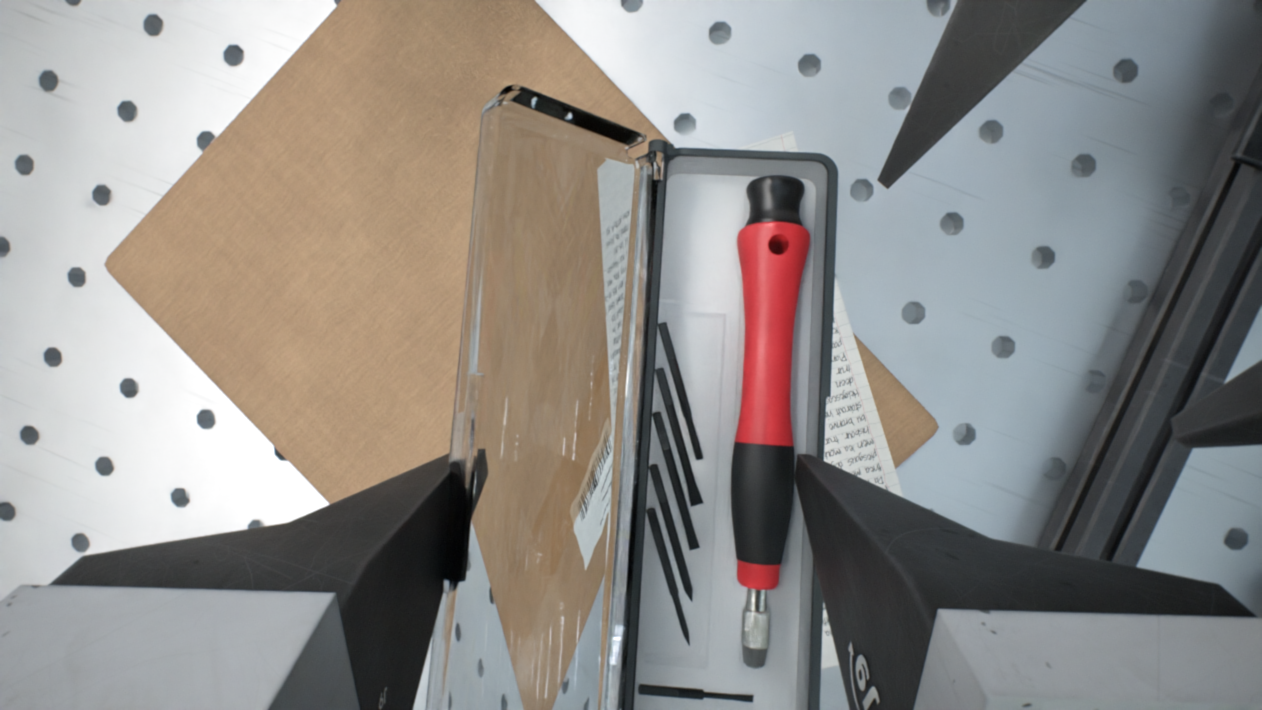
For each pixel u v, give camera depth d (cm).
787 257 14.1
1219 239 31.5
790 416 14.2
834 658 37.1
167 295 38.1
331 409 37.9
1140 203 34.3
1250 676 6.4
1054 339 35.1
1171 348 31.9
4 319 39.4
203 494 39.2
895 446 35.7
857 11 34.6
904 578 8.1
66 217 38.7
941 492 36.1
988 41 9.0
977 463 35.8
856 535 9.8
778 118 35.3
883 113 34.9
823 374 14.2
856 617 9.8
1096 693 6.2
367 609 8.3
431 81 36.2
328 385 37.8
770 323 14.1
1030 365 35.2
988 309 35.2
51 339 39.3
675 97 35.6
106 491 39.7
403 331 37.3
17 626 7.0
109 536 39.9
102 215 38.5
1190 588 7.8
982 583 7.9
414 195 36.7
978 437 35.7
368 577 8.4
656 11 35.4
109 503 39.7
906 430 35.6
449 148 36.3
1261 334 34.3
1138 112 34.0
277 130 37.0
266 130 37.0
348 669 7.8
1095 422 35.0
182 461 39.2
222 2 37.1
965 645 6.8
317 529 9.4
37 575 40.4
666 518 13.8
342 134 36.7
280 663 6.6
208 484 39.2
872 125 35.0
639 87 35.7
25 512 40.2
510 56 35.7
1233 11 33.3
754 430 13.9
